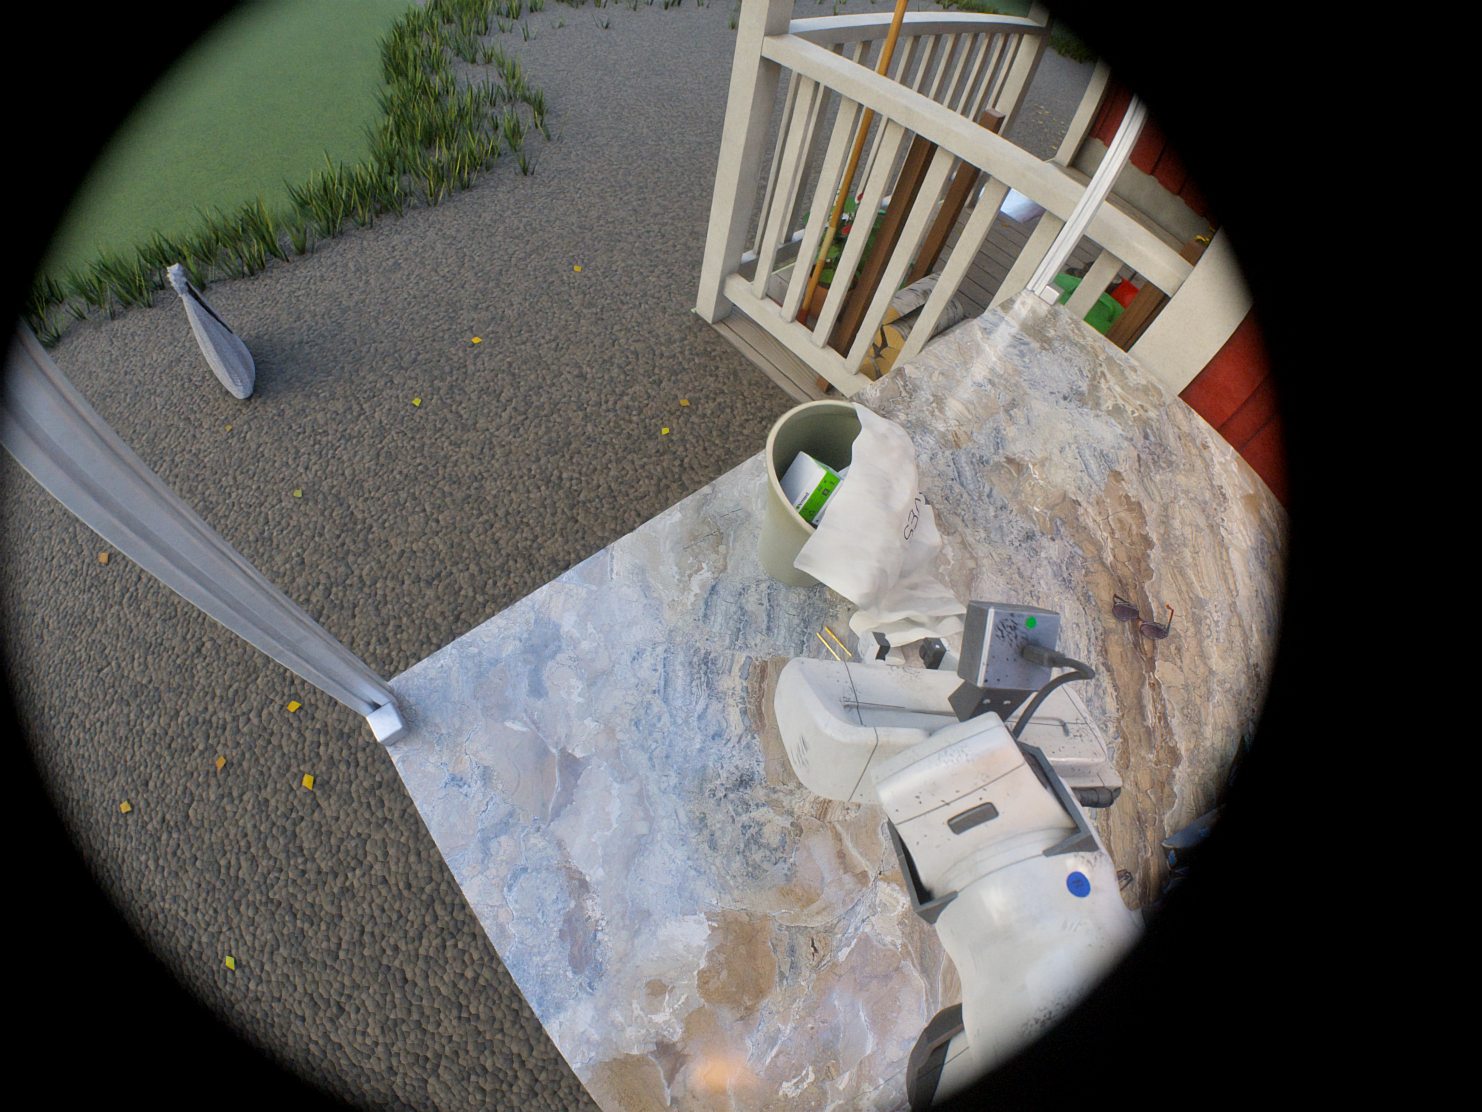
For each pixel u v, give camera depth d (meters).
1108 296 1.577
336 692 0.465
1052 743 0.300
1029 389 0.848
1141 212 2.856
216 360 1.633
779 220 1.574
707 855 0.505
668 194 2.479
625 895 0.485
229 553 0.314
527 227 2.295
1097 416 0.828
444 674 0.581
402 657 1.351
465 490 1.608
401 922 1.062
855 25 1.374
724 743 0.559
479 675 0.583
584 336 1.961
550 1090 0.920
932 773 0.230
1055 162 3.046
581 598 0.632
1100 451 0.789
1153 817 0.522
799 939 0.470
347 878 1.096
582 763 0.543
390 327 1.949
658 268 2.182
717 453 1.719
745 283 1.851
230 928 1.018
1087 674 0.229
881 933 0.473
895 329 1.552
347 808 1.168
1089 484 0.755
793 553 0.583
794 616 0.633
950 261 1.227
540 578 1.476
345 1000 0.975
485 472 1.644
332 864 1.107
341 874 1.099
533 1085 0.923
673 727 0.565
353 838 1.138
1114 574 0.679
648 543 0.673
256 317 1.963
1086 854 0.210
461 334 1.941
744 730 0.566
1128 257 0.890
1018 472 0.758
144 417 1.703
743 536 0.684
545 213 2.356
